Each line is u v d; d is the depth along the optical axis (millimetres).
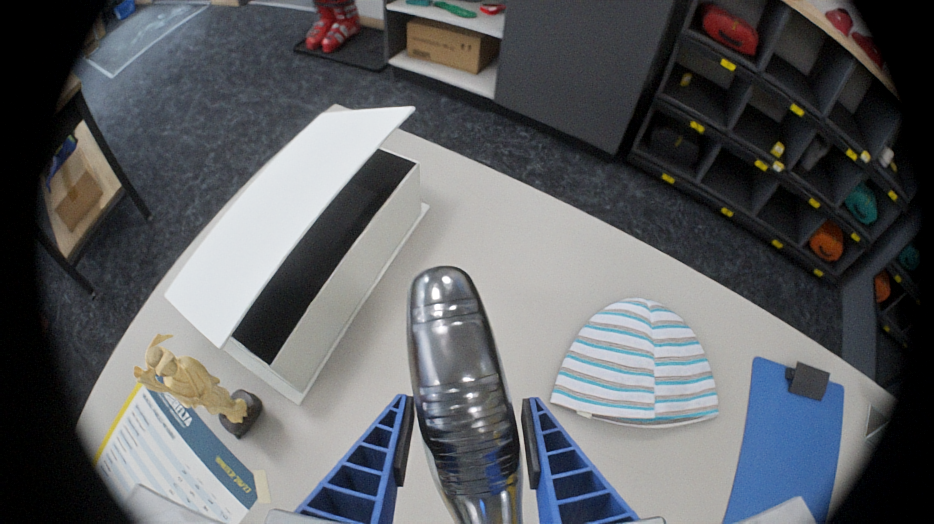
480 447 102
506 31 1329
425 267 452
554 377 395
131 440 284
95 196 1044
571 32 1212
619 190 1555
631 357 382
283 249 283
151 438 294
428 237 473
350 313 406
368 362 387
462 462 101
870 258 1140
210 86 1798
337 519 70
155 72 1933
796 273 1419
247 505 284
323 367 379
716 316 445
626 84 1258
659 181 1610
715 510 310
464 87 1660
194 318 262
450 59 1680
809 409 369
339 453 333
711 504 315
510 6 1238
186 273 309
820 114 937
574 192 1525
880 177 867
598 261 475
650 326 403
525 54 1370
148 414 309
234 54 1987
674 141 1447
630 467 344
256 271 276
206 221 1317
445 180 522
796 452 337
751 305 457
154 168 1447
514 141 1649
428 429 106
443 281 116
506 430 106
